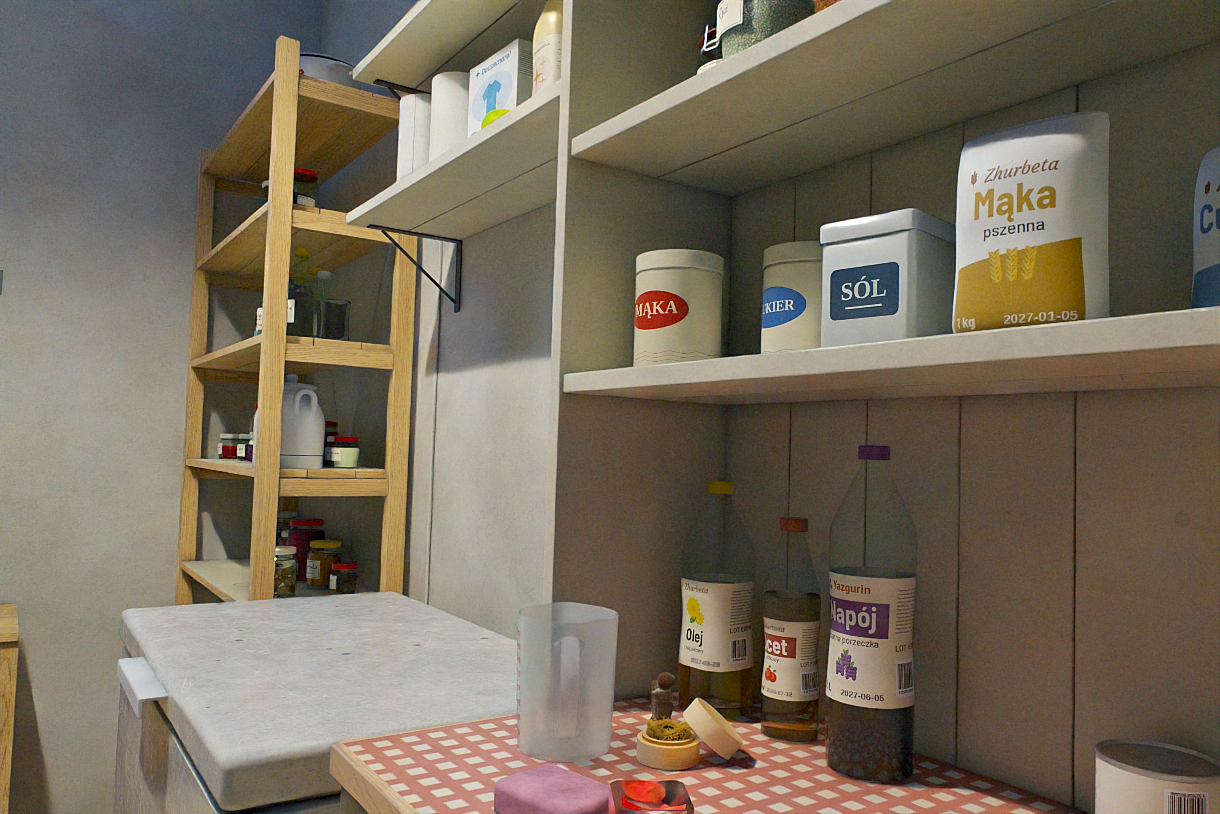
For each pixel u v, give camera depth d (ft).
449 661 4.191
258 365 8.424
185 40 9.039
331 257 8.098
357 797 2.677
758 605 3.628
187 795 3.321
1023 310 2.074
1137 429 2.453
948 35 2.354
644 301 3.219
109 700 8.529
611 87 3.537
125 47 8.727
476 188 5.130
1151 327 1.649
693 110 2.922
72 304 8.424
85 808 8.398
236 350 7.117
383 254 7.790
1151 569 2.405
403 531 6.855
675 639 3.663
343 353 6.636
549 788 2.248
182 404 8.951
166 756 3.741
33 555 8.205
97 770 8.460
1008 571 2.743
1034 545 2.679
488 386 5.966
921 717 2.970
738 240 3.845
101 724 8.487
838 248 2.607
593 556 3.440
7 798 6.670
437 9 5.097
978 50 2.435
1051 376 2.182
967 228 2.200
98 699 8.477
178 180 8.974
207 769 2.992
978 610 2.819
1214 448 2.295
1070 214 2.037
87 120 8.527
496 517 5.770
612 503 3.497
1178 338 1.610
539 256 5.483
